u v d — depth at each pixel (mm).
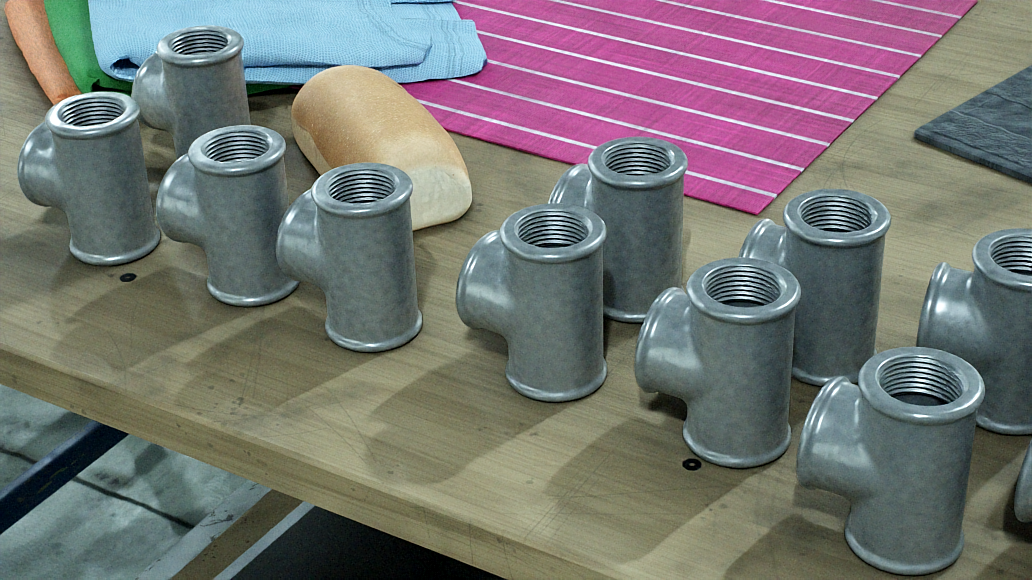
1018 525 683
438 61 1042
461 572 1551
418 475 722
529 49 1074
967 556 669
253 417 760
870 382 637
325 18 1057
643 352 712
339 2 1097
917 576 660
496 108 1006
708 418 712
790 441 729
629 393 766
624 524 691
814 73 1032
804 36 1078
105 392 787
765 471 717
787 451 728
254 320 826
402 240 778
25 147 866
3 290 856
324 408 764
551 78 1037
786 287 693
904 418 622
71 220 867
